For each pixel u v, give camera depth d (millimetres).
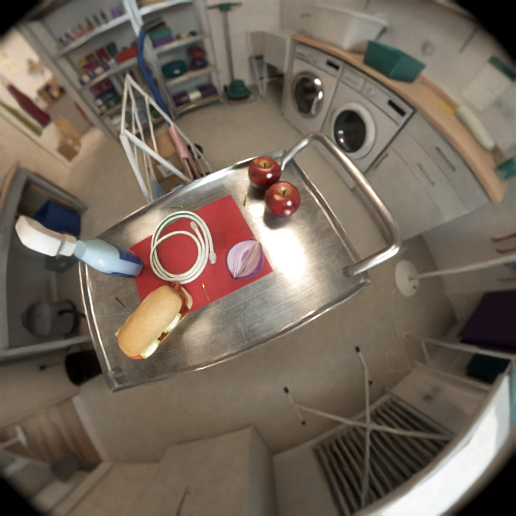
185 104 1589
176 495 370
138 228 356
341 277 310
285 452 795
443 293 1027
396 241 229
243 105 1680
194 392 963
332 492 390
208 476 488
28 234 108
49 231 142
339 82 755
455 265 906
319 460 610
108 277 329
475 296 749
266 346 1037
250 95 1752
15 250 815
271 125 1546
